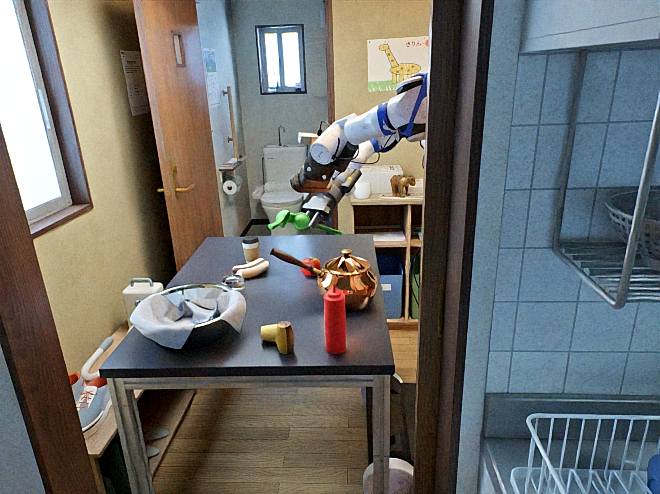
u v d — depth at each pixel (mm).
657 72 701
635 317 838
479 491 972
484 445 917
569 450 888
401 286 2792
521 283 827
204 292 1493
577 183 762
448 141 884
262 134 4663
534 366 883
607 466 800
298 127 4622
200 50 2701
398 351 2681
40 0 1722
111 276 2153
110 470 1602
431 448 1134
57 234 1777
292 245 2065
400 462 1682
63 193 1924
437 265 971
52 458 1048
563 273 816
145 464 1398
